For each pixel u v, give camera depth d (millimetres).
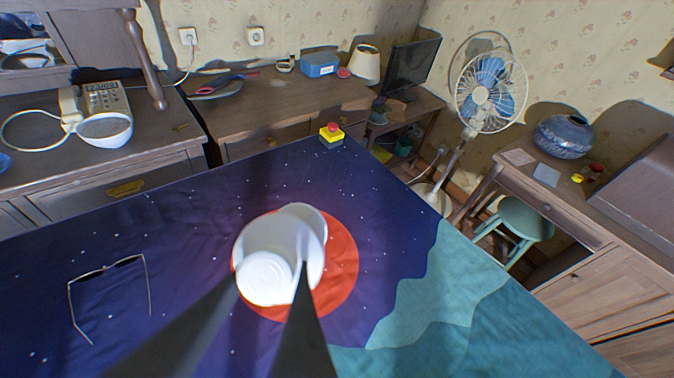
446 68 1815
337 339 600
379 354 592
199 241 709
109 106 853
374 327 628
